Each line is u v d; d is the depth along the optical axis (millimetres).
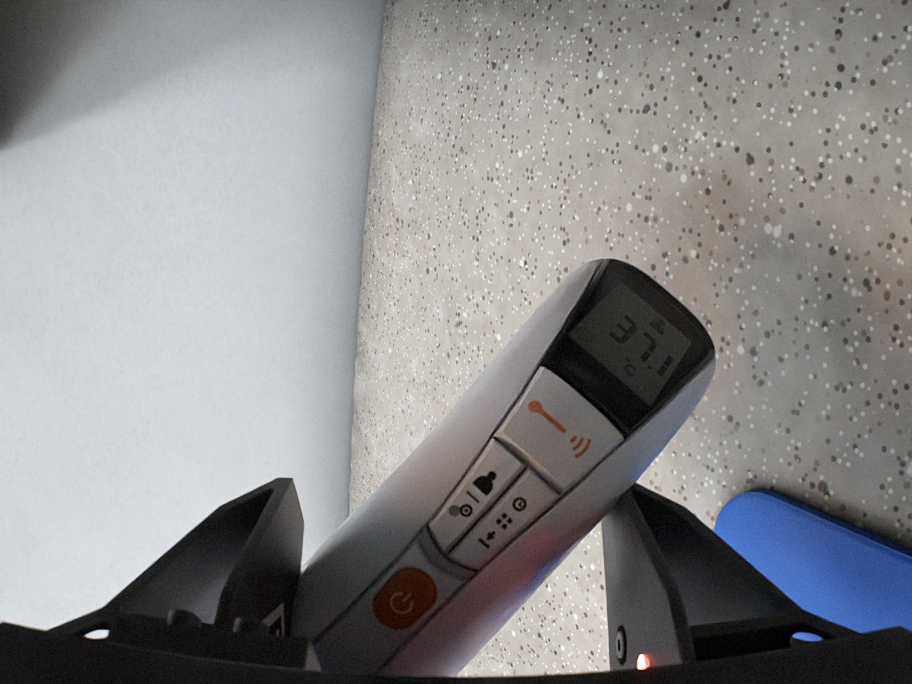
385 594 107
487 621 111
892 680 52
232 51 338
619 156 221
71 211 325
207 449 422
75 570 399
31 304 330
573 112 238
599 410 116
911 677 52
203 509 436
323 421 460
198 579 110
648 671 57
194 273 377
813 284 163
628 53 210
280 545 114
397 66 356
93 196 329
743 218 180
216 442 424
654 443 120
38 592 389
